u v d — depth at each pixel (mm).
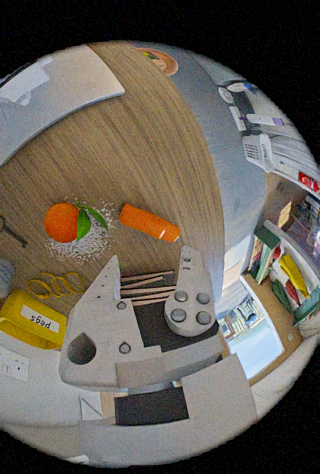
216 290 377
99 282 86
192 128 117
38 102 62
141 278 262
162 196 180
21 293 244
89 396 336
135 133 123
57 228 135
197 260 91
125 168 151
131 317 52
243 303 3583
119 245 221
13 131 77
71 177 148
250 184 1007
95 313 56
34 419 102
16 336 249
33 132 89
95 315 55
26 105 58
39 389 214
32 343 281
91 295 75
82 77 51
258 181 971
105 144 129
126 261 244
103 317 54
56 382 285
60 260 223
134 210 165
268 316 1244
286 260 961
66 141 117
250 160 764
